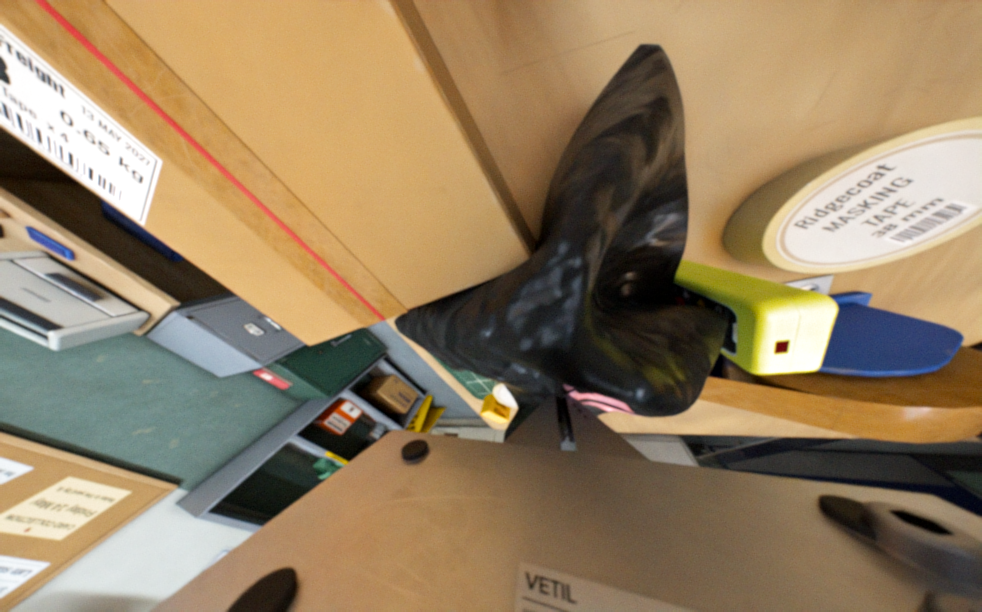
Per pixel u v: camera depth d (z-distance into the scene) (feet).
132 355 3.248
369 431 5.316
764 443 3.881
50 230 2.008
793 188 0.441
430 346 0.627
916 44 0.364
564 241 0.234
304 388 4.147
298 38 0.211
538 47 0.455
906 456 4.131
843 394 0.438
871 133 0.431
